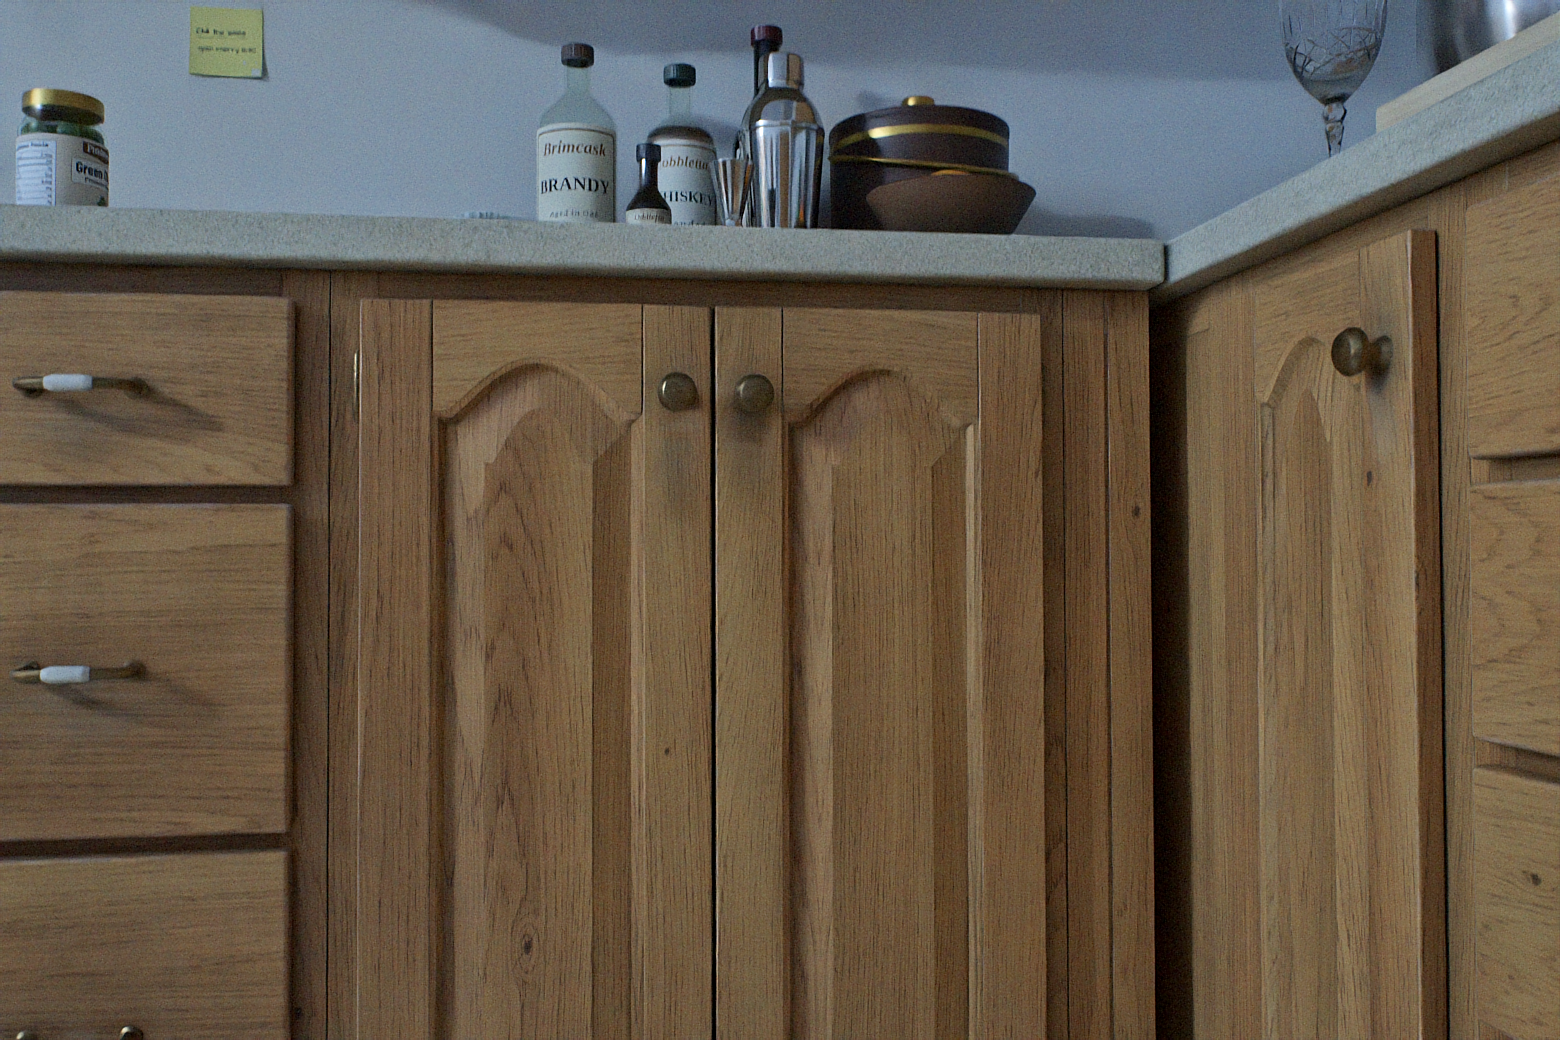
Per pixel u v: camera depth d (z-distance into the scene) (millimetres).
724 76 1588
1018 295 1205
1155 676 1309
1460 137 800
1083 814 1201
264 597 1086
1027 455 1180
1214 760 1184
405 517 1103
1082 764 1202
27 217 1053
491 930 1107
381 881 1094
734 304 1168
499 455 1117
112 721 1067
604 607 1130
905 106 1381
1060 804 1198
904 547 1164
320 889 1107
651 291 1158
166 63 1498
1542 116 736
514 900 1110
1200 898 1215
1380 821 904
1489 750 829
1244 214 1057
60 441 1067
